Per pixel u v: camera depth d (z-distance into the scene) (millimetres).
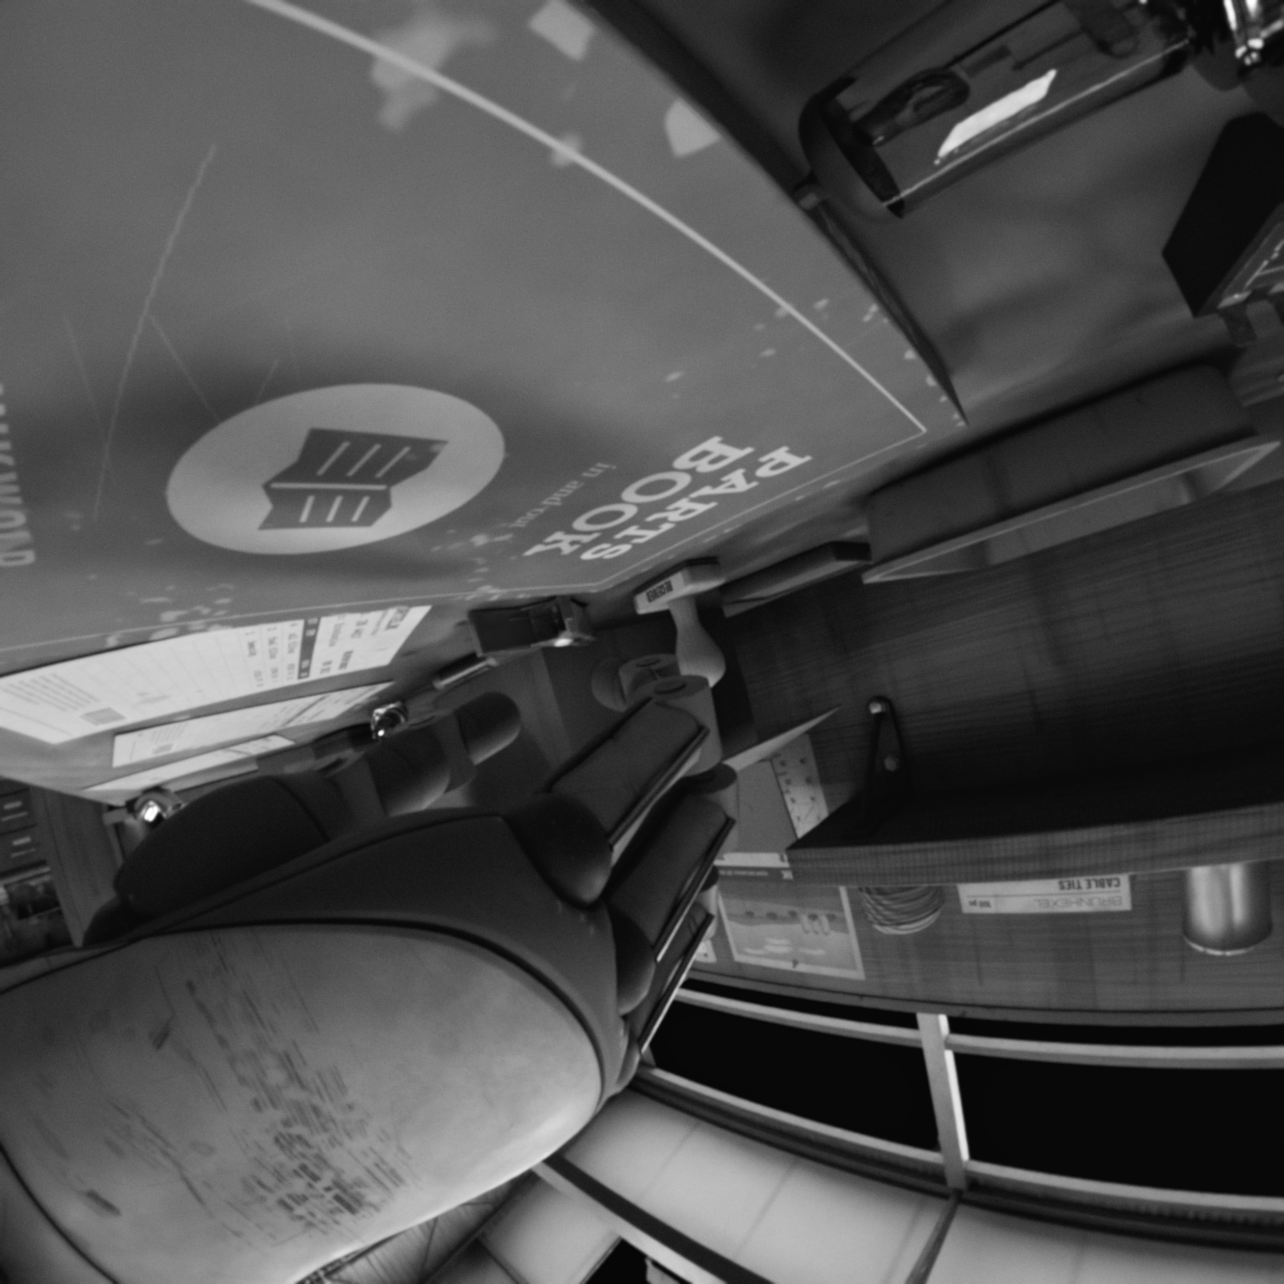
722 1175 4193
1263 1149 1784
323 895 60
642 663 146
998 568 526
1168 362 173
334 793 97
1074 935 528
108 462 57
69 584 78
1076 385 186
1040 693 521
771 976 846
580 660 496
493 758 585
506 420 93
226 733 400
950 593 565
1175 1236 2078
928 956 657
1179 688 428
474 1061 62
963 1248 2753
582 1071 75
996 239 92
